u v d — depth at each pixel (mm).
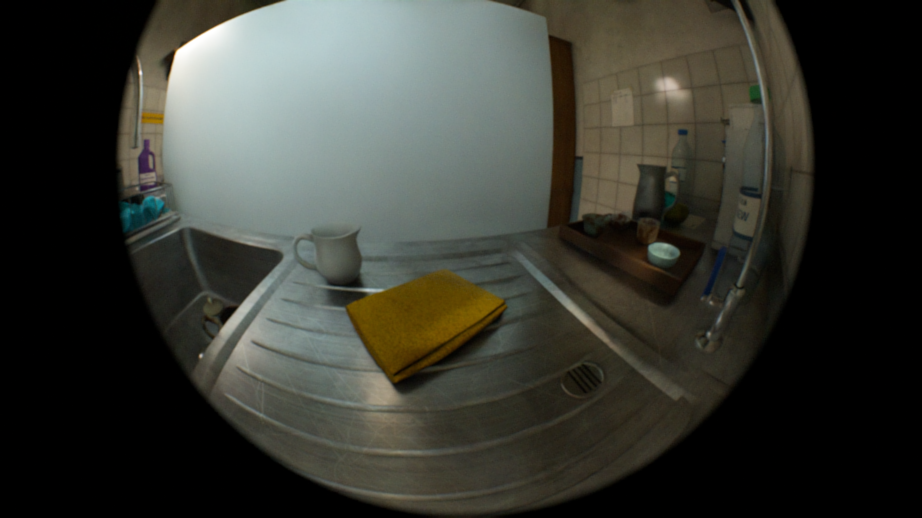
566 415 67
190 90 230
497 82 516
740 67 219
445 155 496
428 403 93
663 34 565
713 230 282
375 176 456
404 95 458
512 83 527
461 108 497
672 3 443
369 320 165
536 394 98
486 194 531
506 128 532
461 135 502
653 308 155
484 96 509
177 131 217
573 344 149
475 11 483
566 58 1252
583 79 1193
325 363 106
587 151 1200
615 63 914
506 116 529
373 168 453
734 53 227
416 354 129
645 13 622
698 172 497
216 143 306
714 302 72
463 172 511
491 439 58
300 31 363
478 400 97
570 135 1296
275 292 177
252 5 966
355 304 184
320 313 174
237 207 344
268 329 113
